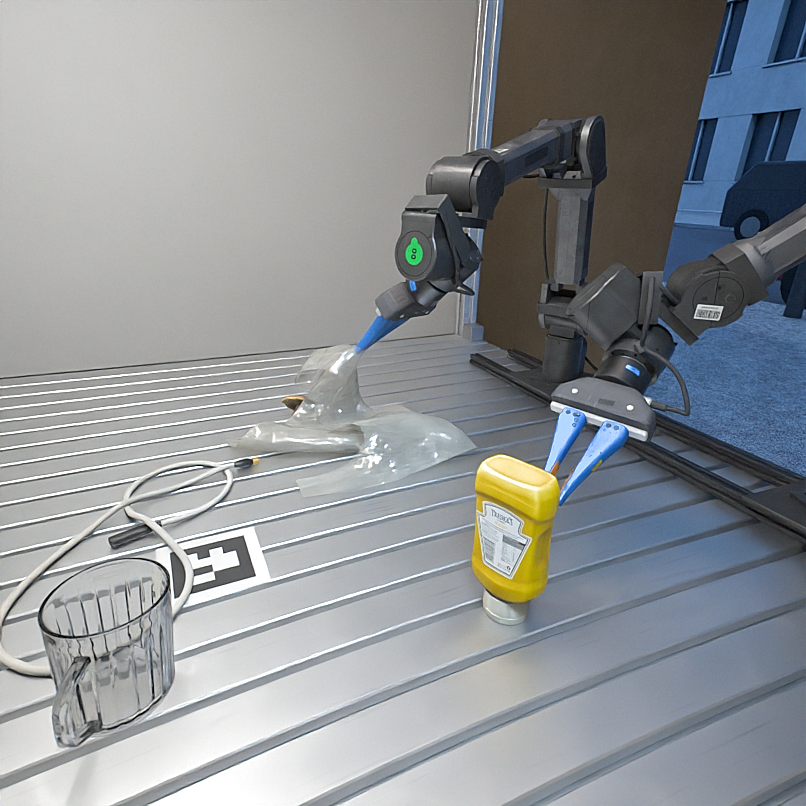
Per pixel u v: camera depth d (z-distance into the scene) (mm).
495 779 405
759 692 491
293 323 1271
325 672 478
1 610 534
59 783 403
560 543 646
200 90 1061
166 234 1110
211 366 1177
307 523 667
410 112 1231
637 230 2501
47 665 479
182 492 733
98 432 880
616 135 2299
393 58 1183
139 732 443
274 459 810
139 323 1141
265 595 558
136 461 803
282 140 1142
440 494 733
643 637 526
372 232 1280
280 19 1079
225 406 983
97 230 1063
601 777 411
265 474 774
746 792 410
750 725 455
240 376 1123
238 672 478
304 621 528
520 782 404
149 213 1087
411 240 639
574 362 1031
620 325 614
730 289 581
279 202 1176
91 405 974
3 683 474
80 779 405
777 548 659
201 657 491
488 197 667
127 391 1036
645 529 679
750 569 623
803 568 630
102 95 1007
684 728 460
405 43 1184
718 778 417
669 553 640
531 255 2328
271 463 799
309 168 1179
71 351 1110
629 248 2518
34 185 1008
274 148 1140
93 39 981
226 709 448
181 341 1184
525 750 424
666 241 2586
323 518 677
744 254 575
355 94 1173
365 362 1226
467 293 766
